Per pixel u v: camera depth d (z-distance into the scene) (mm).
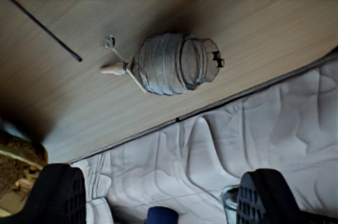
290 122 628
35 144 418
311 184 698
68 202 83
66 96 334
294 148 615
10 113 373
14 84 332
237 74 276
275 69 266
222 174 717
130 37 263
